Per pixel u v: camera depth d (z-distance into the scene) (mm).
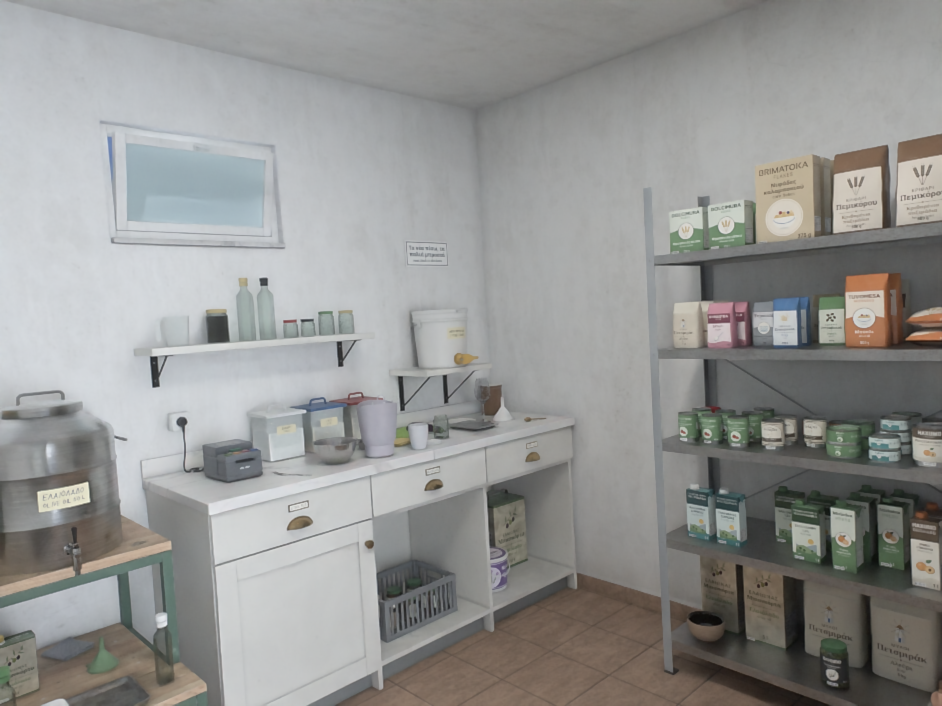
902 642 2325
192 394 2797
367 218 3381
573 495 3596
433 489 2854
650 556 3286
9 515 2012
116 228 2645
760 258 2779
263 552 2363
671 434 3149
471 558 3211
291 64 3048
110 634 2510
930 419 2241
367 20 2645
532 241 3656
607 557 3471
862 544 2304
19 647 2117
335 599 2570
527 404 3779
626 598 3398
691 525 2688
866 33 2464
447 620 3054
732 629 2727
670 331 3109
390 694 2692
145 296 2673
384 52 2968
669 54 3006
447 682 2753
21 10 2403
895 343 2253
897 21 2395
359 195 3349
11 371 2379
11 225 2379
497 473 3151
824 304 2373
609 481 3422
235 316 2919
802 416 2724
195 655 2422
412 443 2903
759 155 2762
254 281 2977
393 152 3490
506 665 2857
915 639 2300
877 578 2226
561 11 2665
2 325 2361
